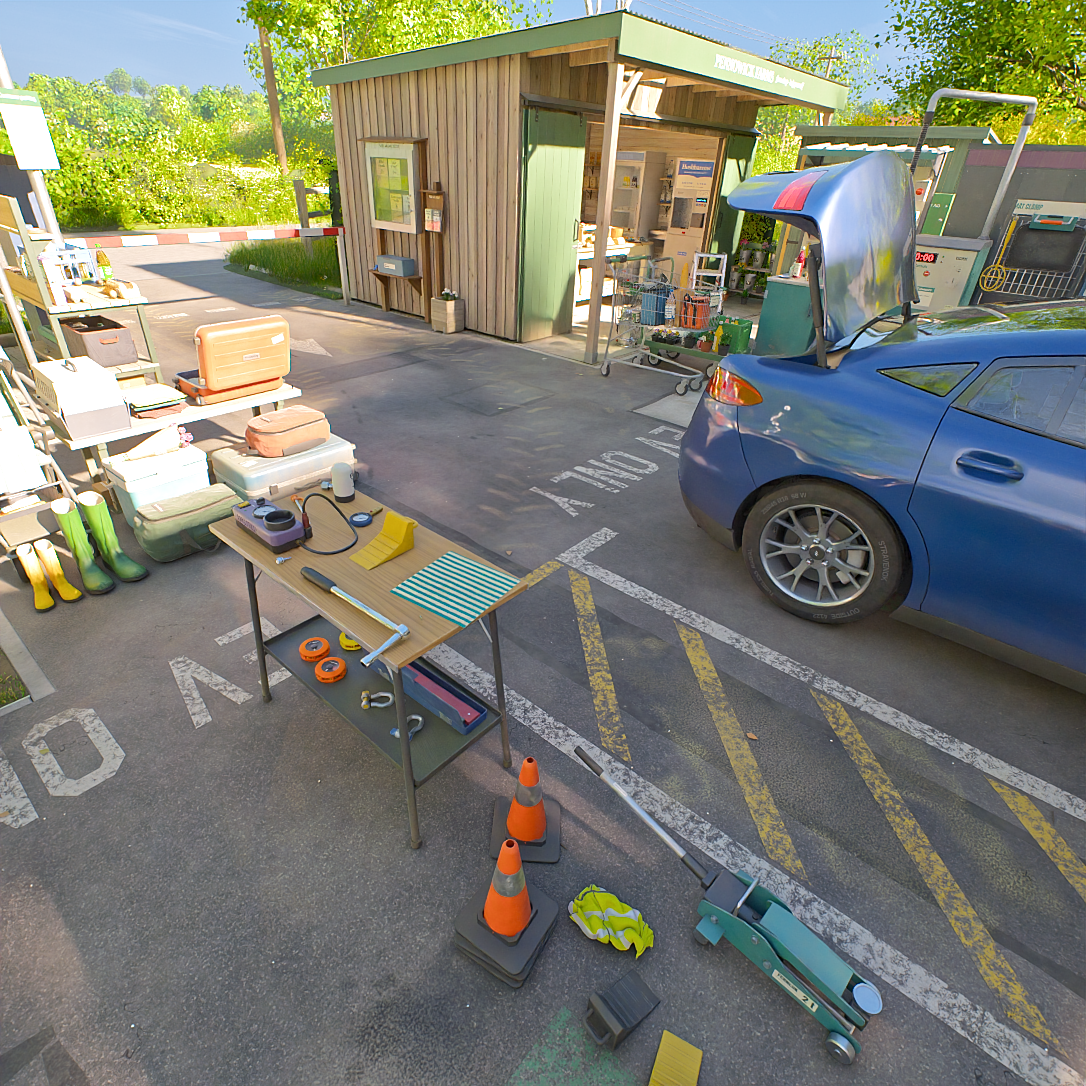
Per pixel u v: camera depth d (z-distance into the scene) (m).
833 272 2.499
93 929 1.639
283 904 1.713
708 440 2.924
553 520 3.604
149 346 4.577
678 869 1.846
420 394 5.394
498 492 3.877
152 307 7.780
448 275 7.260
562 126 6.237
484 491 3.880
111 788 1.997
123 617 2.713
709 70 5.951
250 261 10.449
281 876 1.779
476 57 5.839
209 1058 1.418
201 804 1.962
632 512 3.727
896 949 1.680
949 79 11.632
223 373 3.536
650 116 7.196
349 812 1.960
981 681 2.596
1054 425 2.143
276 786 2.028
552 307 7.136
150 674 2.430
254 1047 1.439
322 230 7.725
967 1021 1.543
